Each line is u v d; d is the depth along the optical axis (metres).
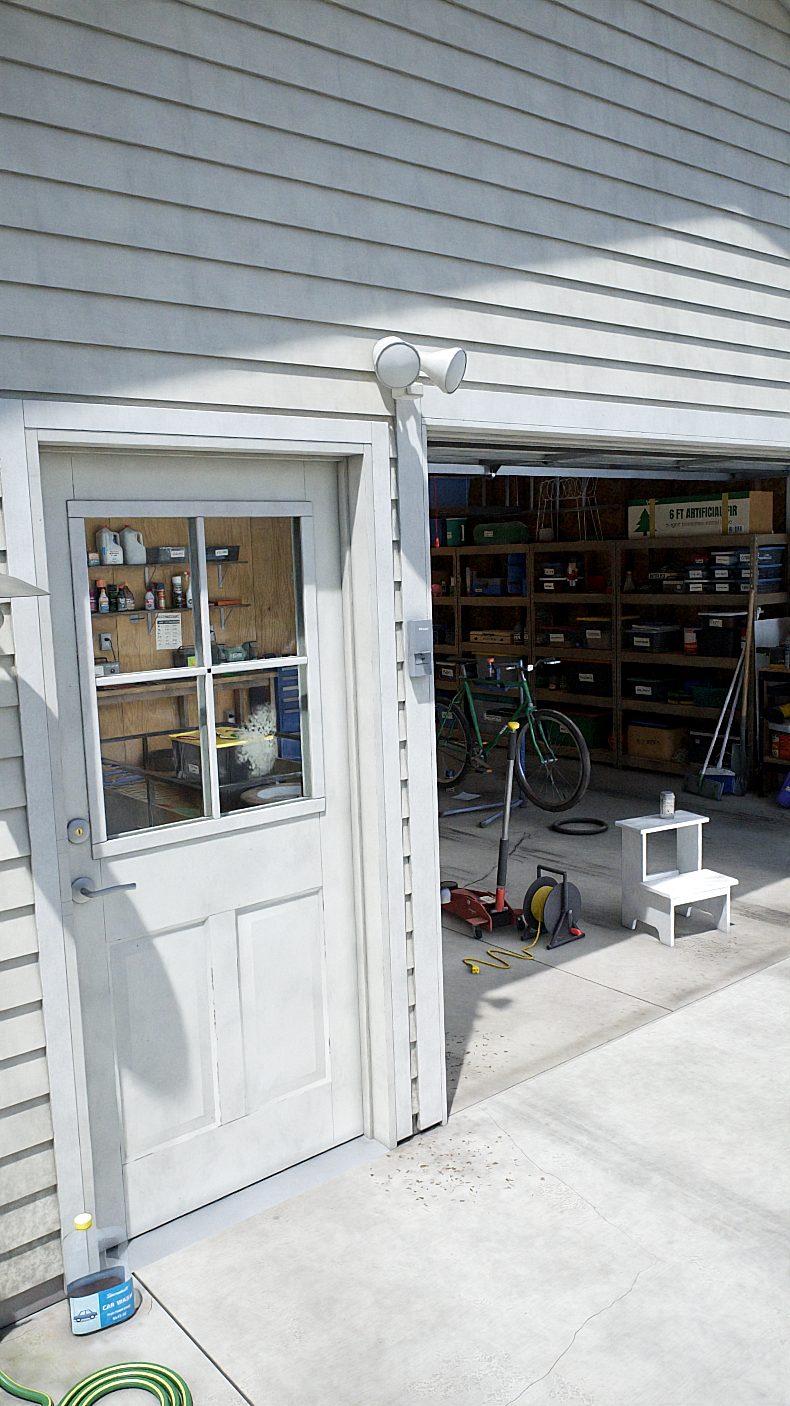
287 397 2.810
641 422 3.694
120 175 2.484
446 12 3.043
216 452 2.777
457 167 3.105
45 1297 2.601
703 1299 2.554
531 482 9.609
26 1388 2.324
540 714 6.874
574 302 3.454
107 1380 2.346
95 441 2.491
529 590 9.244
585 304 3.487
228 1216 2.934
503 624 10.337
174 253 2.587
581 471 6.838
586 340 3.504
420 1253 2.758
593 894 5.570
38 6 2.336
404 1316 2.532
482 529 9.666
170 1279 2.692
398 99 2.958
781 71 4.060
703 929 5.007
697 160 3.780
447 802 7.742
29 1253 2.558
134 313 2.536
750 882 5.675
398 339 2.977
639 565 9.018
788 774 7.224
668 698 8.295
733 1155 3.150
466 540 10.056
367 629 3.047
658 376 3.750
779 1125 3.303
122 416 2.525
